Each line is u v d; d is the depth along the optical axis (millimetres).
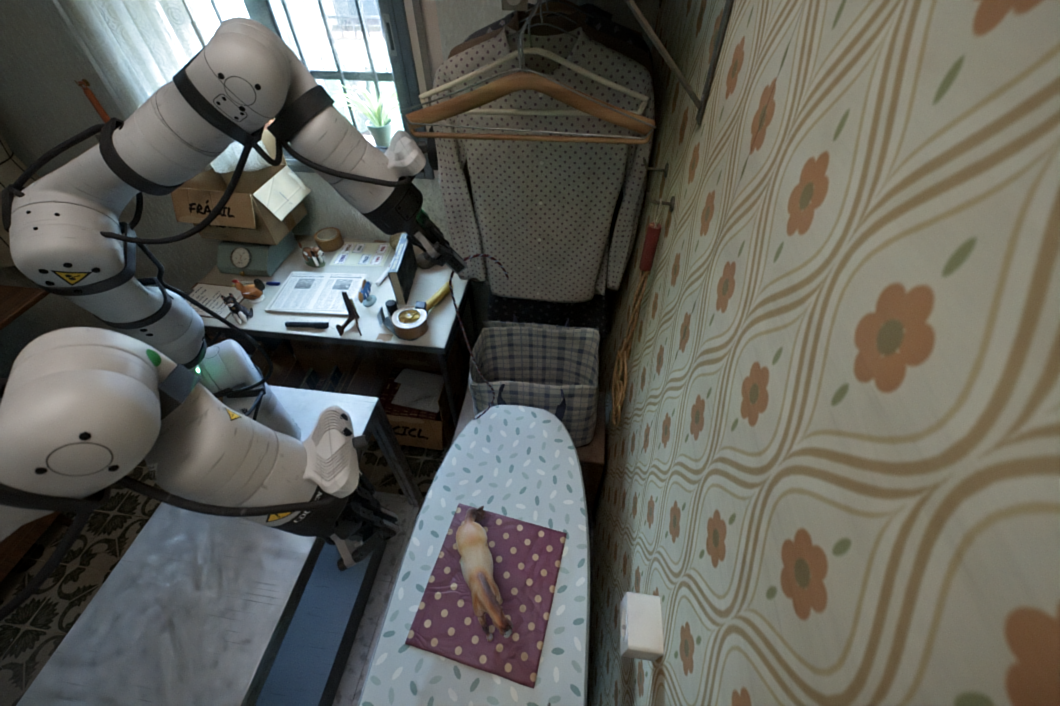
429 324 1424
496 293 1276
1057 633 127
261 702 1164
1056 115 140
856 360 227
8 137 1666
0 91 1533
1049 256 138
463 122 926
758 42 405
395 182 513
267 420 982
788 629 268
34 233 461
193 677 776
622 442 1071
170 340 672
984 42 168
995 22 164
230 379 866
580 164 959
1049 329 136
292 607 878
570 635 701
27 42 1398
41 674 782
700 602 426
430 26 1219
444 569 768
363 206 532
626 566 858
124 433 251
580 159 951
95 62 1315
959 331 168
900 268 202
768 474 311
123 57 1392
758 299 354
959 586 159
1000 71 161
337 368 2054
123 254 530
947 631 162
